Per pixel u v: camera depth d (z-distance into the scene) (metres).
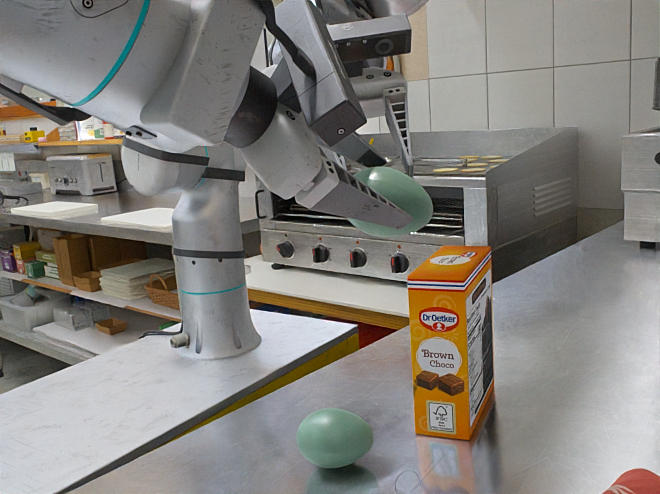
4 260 3.438
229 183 1.222
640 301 1.153
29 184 3.730
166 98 0.369
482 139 2.141
